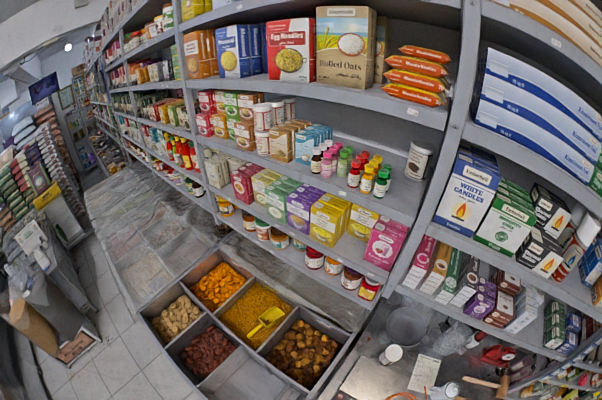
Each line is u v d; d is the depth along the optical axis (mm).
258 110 643
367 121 765
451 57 465
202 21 558
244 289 1114
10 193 1427
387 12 417
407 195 562
